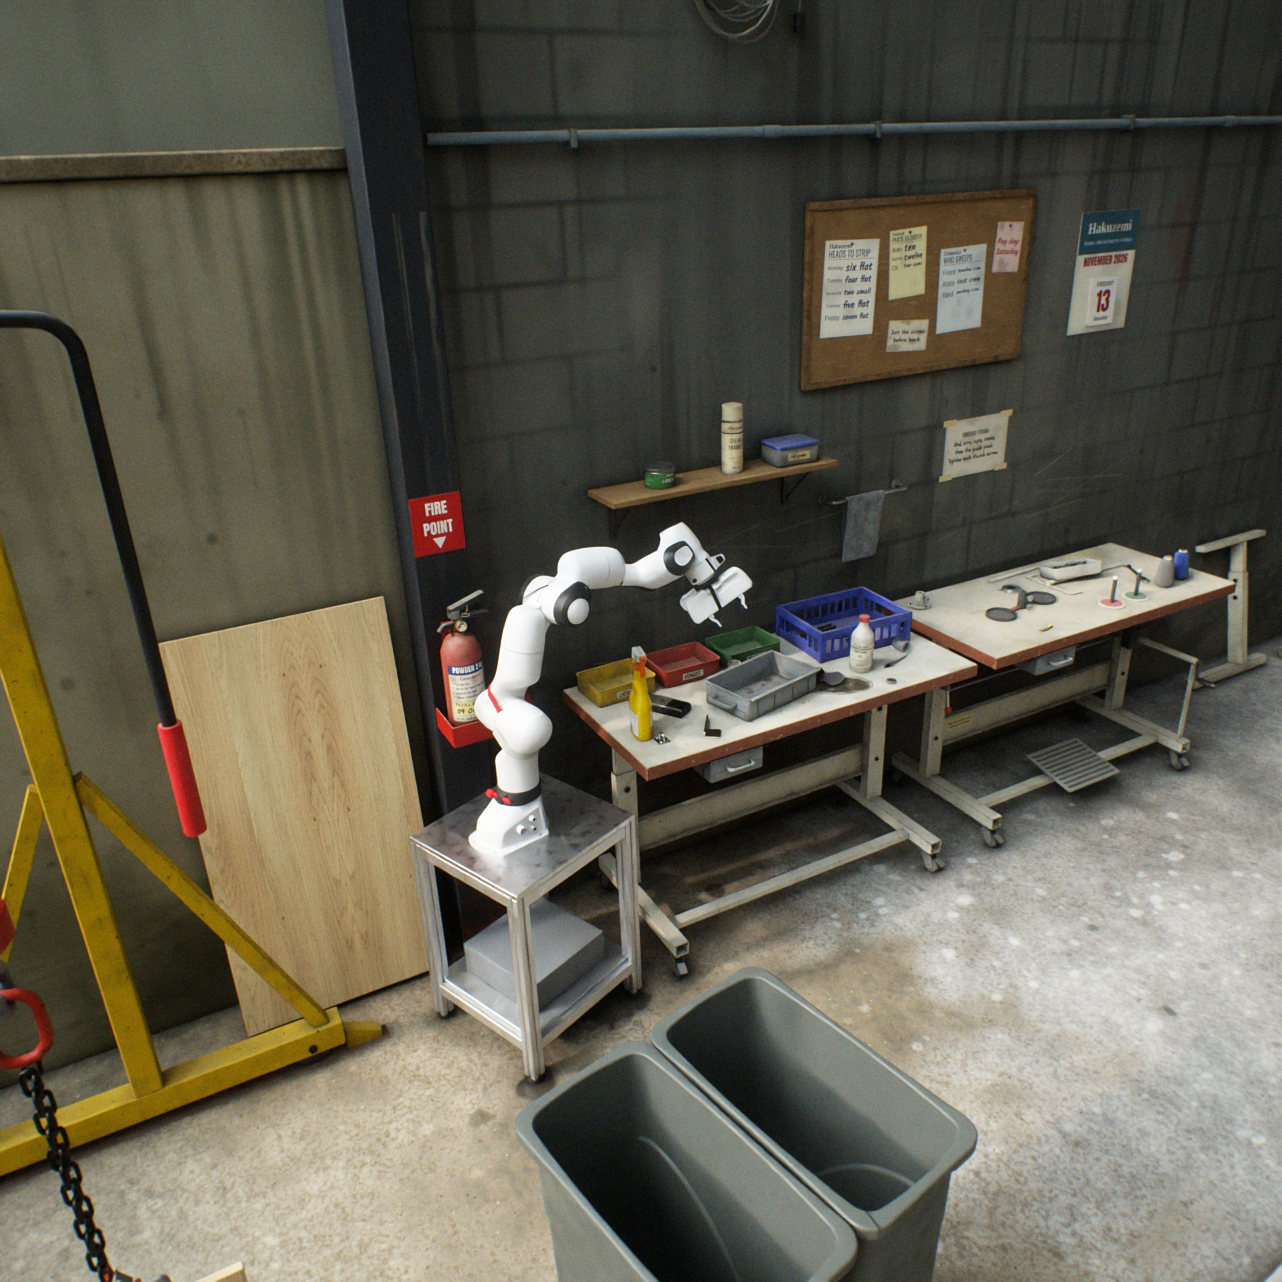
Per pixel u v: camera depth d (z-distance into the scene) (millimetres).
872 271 3289
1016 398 3795
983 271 3499
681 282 3009
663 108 2807
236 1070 2787
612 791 3252
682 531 2921
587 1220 1526
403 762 3022
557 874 2668
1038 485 4009
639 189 2853
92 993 2911
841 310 3285
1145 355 4040
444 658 2791
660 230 2923
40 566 2479
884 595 3824
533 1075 2801
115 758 2717
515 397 2892
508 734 2635
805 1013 1873
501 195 2686
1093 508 4208
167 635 2672
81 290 2327
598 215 2824
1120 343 3952
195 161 2331
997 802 3793
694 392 3154
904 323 3419
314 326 2582
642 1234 1947
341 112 2425
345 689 2893
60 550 2487
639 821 3326
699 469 3258
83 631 2574
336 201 2508
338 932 3049
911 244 3324
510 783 2724
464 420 2846
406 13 2306
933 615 3675
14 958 2774
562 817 2865
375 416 2729
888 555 3765
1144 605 3681
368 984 3133
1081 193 3604
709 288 3057
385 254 2459
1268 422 4560
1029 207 3499
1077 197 3601
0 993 1229
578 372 2955
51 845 2717
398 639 2977
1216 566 4750
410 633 2980
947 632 3540
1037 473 3983
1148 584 3856
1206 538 4640
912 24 3072
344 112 2403
